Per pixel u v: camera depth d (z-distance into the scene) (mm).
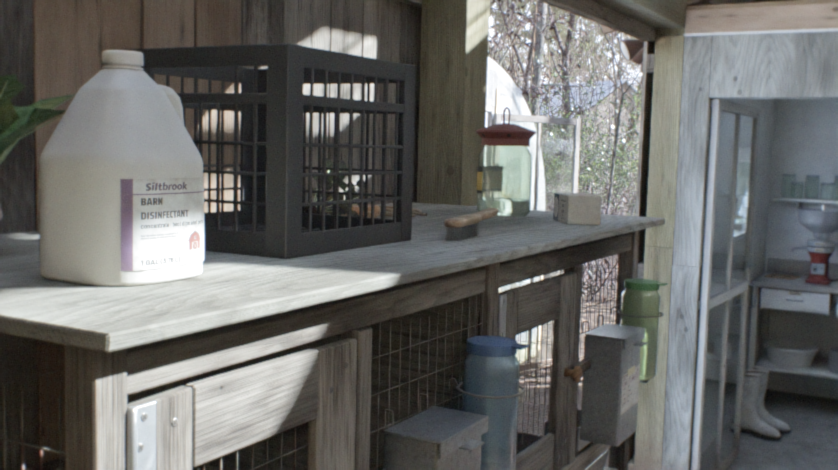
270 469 1723
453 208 2296
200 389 904
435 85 2518
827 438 5826
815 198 6714
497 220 1958
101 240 950
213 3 1874
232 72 1585
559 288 1746
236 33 1940
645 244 4595
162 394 869
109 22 1649
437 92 2516
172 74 1464
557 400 1774
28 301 861
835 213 6181
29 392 1556
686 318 4520
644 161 4623
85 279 959
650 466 4661
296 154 1223
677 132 4479
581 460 1938
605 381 1885
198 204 1028
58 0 1552
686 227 4490
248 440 973
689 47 4424
